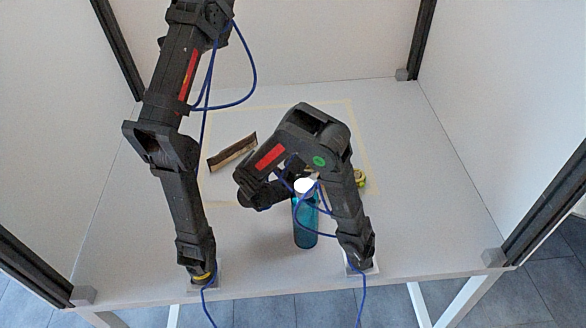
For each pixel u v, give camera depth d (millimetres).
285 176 884
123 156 1162
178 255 796
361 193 1024
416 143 1156
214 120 1271
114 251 923
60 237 851
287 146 647
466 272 857
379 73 1404
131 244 936
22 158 750
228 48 1272
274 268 875
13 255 653
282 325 1657
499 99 876
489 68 907
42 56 840
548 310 1659
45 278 732
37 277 710
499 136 889
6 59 727
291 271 868
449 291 1738
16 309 1750
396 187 1035
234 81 1376
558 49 678
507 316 1648
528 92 771
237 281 856
